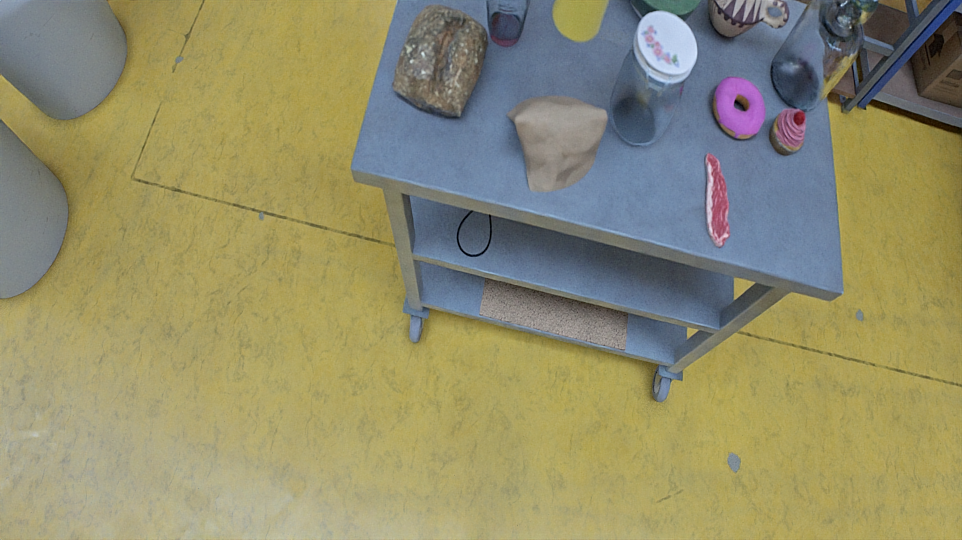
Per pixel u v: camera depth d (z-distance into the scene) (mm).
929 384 1665
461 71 850
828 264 846
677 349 1451
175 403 1566
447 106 863
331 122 1894
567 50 957
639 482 1550
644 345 1476
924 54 1920
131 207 1765
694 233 853
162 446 1523
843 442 1597
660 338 1483
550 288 1208
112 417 1540
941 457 1585
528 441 1580
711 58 969
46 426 1518
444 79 843
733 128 888
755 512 1526
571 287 1209
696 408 1624
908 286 1781
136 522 1449
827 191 890
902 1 2245
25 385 1553
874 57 1990
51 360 1584
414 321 1579
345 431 1568
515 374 1641
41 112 1877
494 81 929
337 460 1541
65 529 1427
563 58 951
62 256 1698
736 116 884
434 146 884
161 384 1582
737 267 844
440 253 1223
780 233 860
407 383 1621
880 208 1879
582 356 1665
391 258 1743
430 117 901
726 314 1164
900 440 1601
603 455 1573
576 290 1207
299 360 1628
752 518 1520
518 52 951
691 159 896
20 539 1409
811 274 839
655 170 886
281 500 1497
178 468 1506
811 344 1700
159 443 1526
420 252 1222
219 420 1558
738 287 1755
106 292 1665
